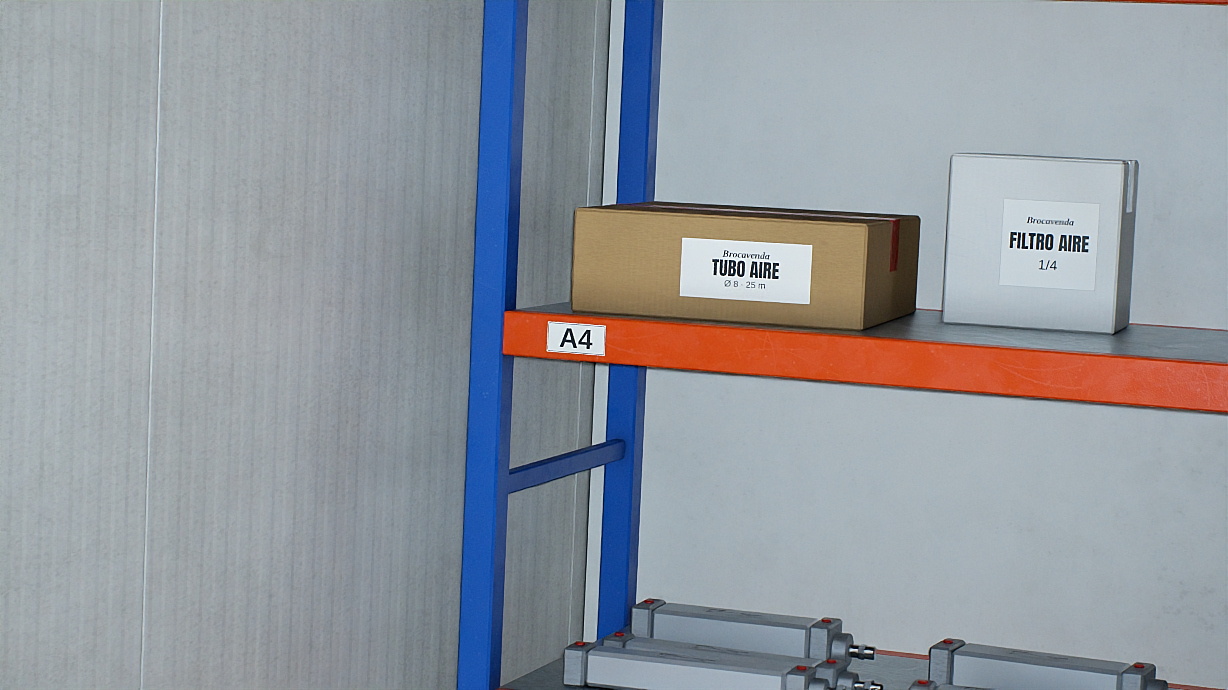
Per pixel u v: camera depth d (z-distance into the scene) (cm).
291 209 285.6
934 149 355.1
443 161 321.3
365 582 309.5
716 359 302.0
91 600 253.5
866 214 330.5
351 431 303.1
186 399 267.6
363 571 308.8
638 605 337.7
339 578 303.0
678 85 366.6
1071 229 315.1
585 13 360.9
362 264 302.7
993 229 317.9
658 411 370.8
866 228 302.6
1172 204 344.9
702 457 369.1
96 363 251.3
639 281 310.3
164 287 262.0
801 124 361.1
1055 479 352.5
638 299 310.5
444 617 331.5
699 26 365.0
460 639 315.2
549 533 362.4
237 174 274.0
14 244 237.1
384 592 314.5
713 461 368.6
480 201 310.5
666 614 336.2
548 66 350.1
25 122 237.3
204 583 273.8
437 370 324.1
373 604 311.9
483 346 311.6
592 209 311.4
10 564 240.2
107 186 250.8
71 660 251.0
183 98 262.7
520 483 322.4
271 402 284.6
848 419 361.6
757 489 366.7
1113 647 351.4
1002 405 354.3
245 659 283.3
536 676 324.0
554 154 354.2
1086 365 287.8
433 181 319.0
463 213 327.9
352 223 299.5
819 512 363.9
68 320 246.2
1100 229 314.2
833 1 358.4
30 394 241.2
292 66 283.5
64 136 243.4
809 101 360.5
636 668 316.7
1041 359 289.4
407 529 319.3
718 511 368.8
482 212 310.6
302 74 285.8
